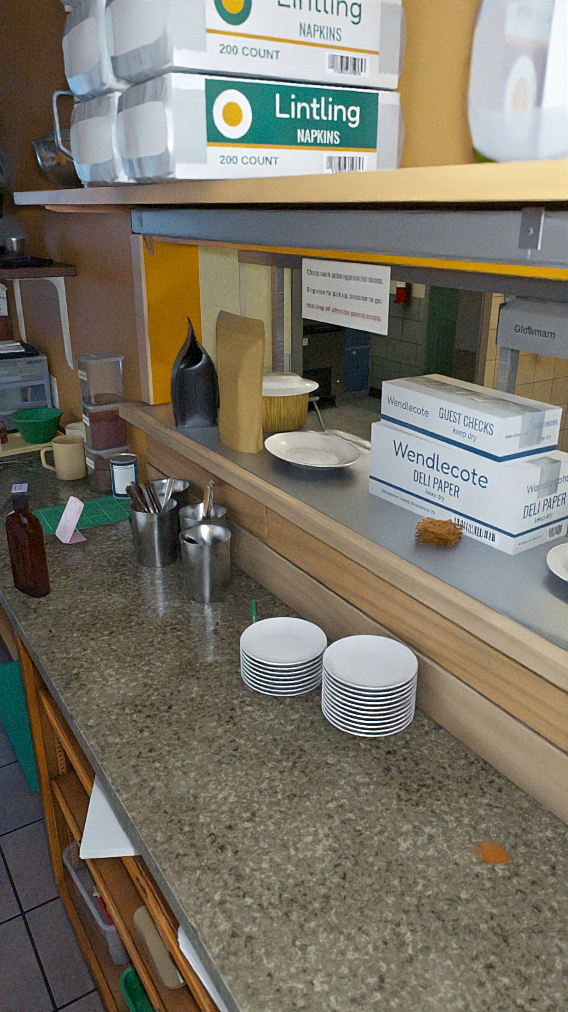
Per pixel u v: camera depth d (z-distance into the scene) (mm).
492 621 934
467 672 1089
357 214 1022
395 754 1106
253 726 1166
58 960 1870
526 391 3839
